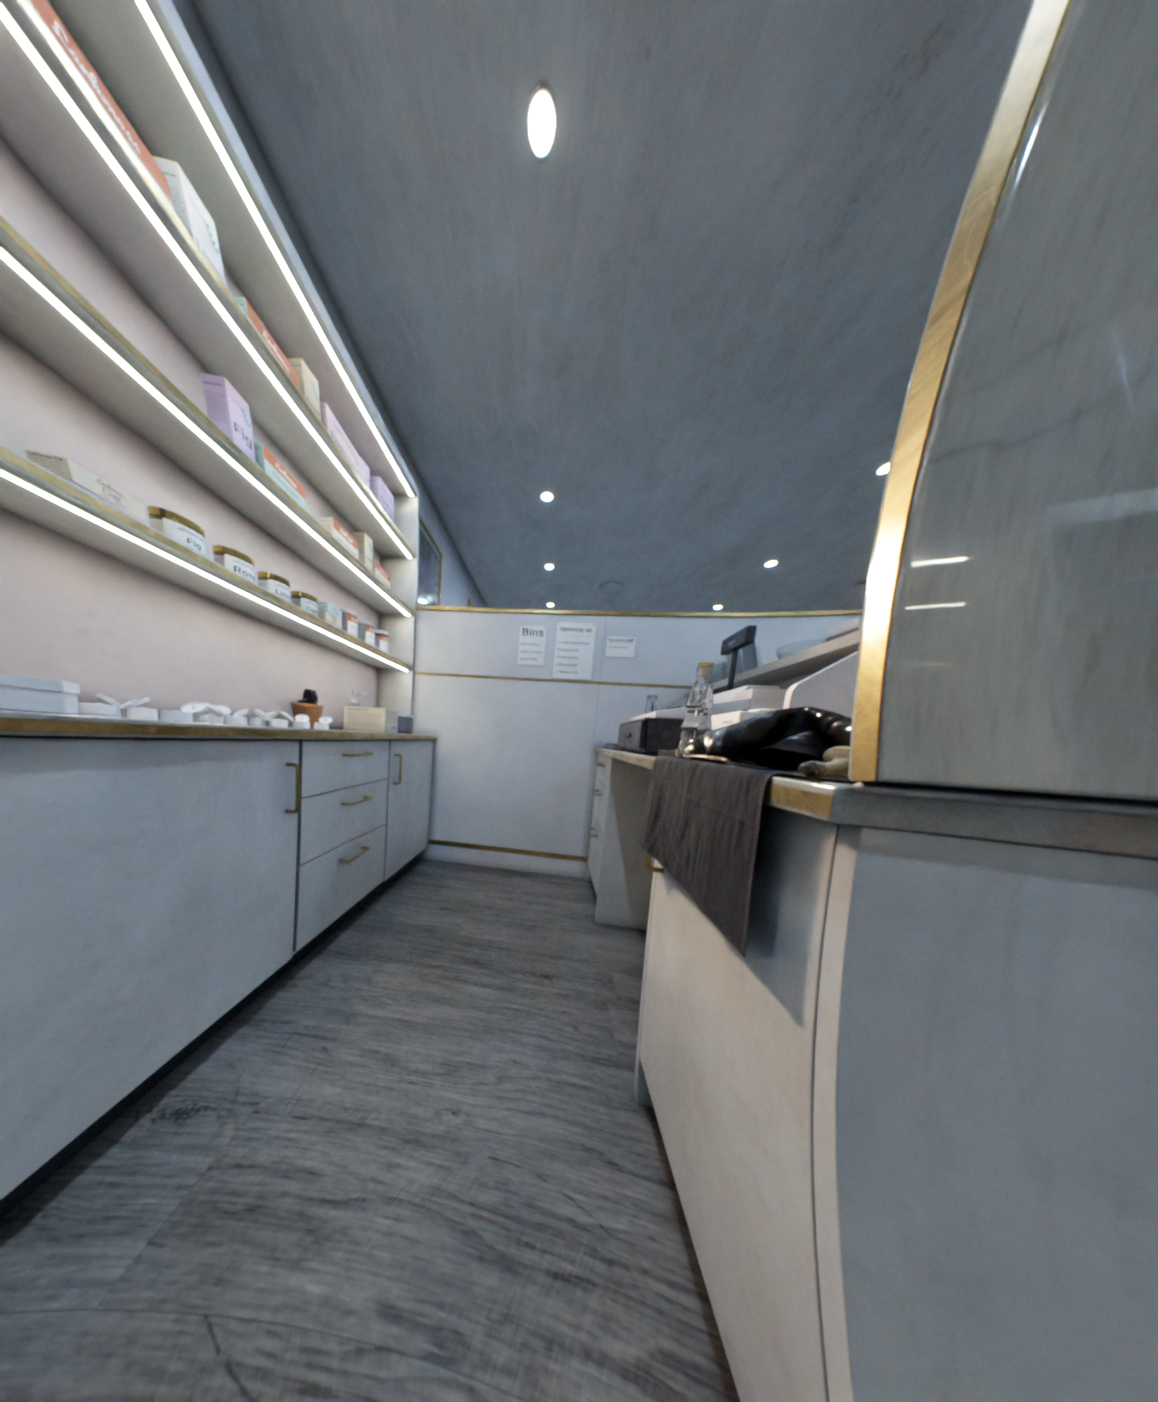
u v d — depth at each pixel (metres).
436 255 1.351
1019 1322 0.280
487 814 1.894
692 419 1.796
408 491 1.737
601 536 2.713
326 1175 0.615
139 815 0.595
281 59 1.141
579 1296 0.528
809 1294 0.323
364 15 1.075
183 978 0.697
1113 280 0.239
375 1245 0.552
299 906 0.968
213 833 0.710
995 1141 0.271
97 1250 0.574
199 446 0.866
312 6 1.083
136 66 0.886
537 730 1.819
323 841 1.039
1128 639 0.226
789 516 2.445
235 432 0.959
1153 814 0.240
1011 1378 0.284
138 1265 0.557
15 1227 0.607
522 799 1.862
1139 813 0.241
